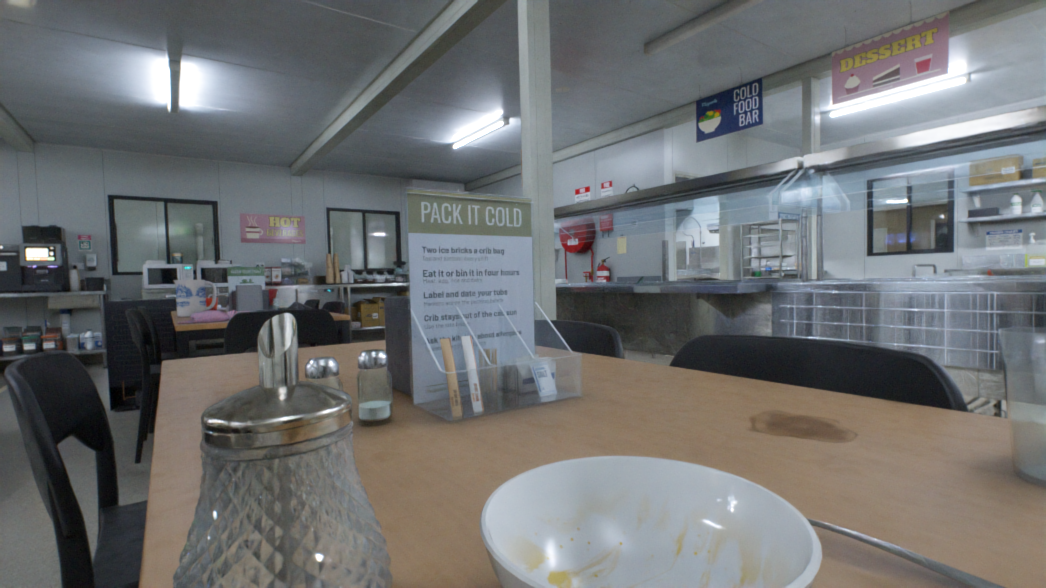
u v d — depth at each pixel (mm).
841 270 7007
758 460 465
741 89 4421
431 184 8696
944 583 277
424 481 437
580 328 1272
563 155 6986
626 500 302
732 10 3307
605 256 6518
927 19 3334
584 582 265
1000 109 5611
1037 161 5214
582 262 6885
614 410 653
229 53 3882
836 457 468
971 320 1765
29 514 2064
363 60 4065
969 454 467
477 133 6031
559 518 291
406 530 351
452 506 387
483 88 4721
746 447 501
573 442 530
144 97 4728
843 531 313
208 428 199
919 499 378
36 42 3632
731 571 254
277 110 5171
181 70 4162
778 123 6073
